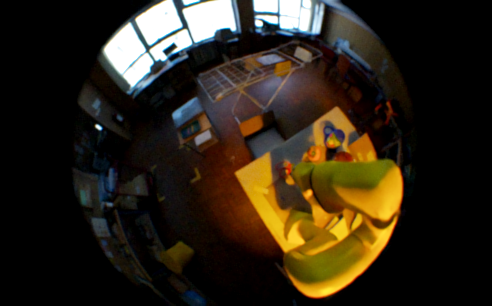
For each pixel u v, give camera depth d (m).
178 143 1.495
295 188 0.458
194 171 1.323
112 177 0.570
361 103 1.312
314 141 0.523
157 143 1.558
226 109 1.600
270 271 0.765
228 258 0.897
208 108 1.653
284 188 0.465
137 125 1.873
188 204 1.182
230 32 1.305
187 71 1.558
